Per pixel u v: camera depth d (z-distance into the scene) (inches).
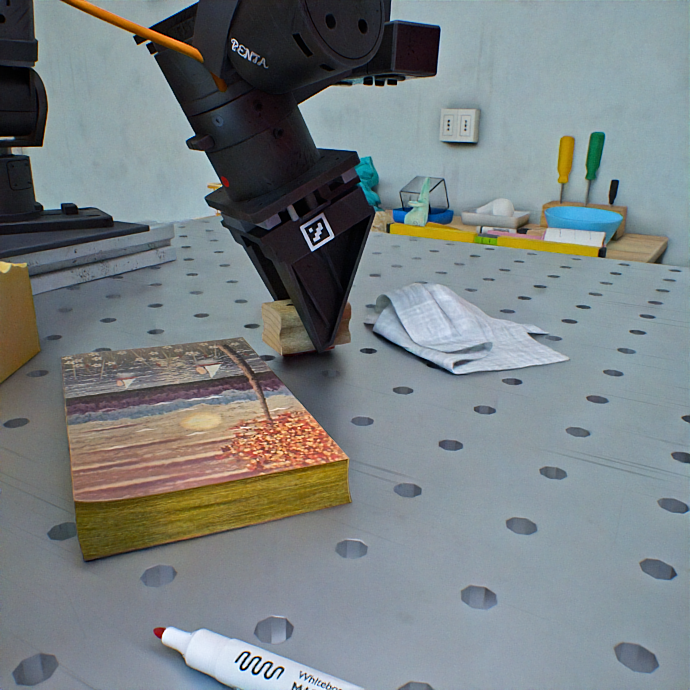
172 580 9.87
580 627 8.74
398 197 70.94
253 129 14.74
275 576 9.59
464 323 19.36
